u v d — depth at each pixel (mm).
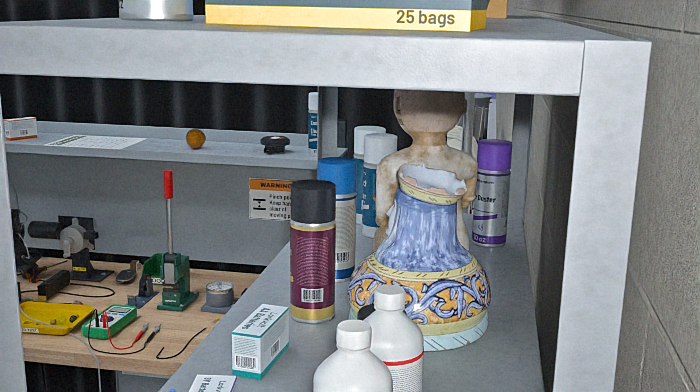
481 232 1500
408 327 801
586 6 1138
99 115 3022
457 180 1118
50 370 3309
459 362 1017
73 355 2240
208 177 2807
